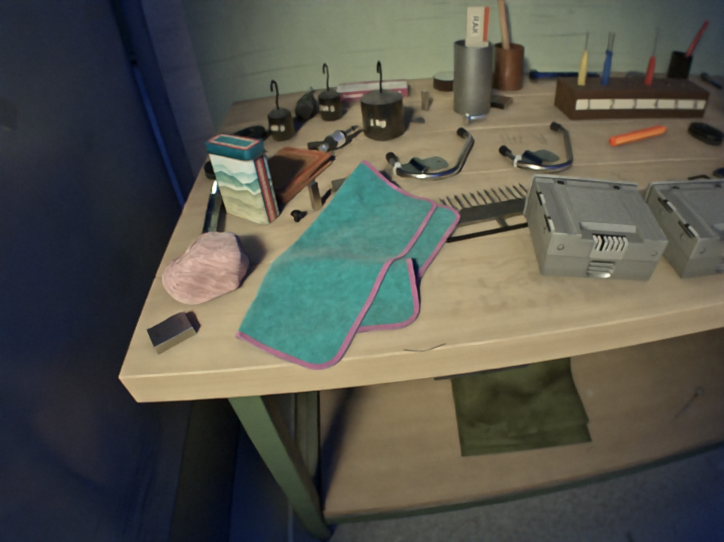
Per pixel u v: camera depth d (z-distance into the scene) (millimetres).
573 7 680
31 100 436
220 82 748
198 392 336
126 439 580
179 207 892
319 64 742
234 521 935
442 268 378
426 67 755
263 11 672
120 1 622
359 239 412
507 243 394
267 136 626
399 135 574
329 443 893
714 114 593
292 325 341
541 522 861
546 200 349
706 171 462
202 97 764
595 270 341
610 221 327
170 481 688
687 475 868
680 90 555
